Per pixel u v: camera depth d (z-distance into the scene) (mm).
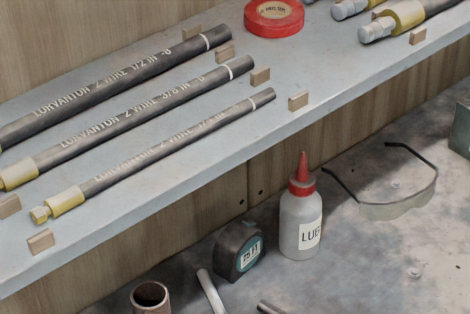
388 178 1417
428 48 1016
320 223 1249
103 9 966
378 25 992
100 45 992
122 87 933
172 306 1218
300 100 908
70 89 952
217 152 863
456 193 1385
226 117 887
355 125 1463
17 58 920
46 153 836
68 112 898
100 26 977
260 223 1343
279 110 914
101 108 924
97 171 845
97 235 788
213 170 855
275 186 1393
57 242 771
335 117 1407
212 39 994
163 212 1232
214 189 1286
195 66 981
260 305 1196
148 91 946
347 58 988
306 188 1191
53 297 1165
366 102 1448
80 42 969
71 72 978
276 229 1332
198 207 1283
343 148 1475
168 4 1030
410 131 1511
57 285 1158
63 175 841
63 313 1197
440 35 1024
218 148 868
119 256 1217
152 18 1025
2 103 936
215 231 1332
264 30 1017
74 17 944
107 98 937
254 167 1326
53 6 917
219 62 981
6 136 859
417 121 1532
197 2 1061
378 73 969
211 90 944
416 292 1226
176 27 1047
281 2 1051
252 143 876
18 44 912
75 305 1206
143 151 867
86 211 801
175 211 1250
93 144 862
